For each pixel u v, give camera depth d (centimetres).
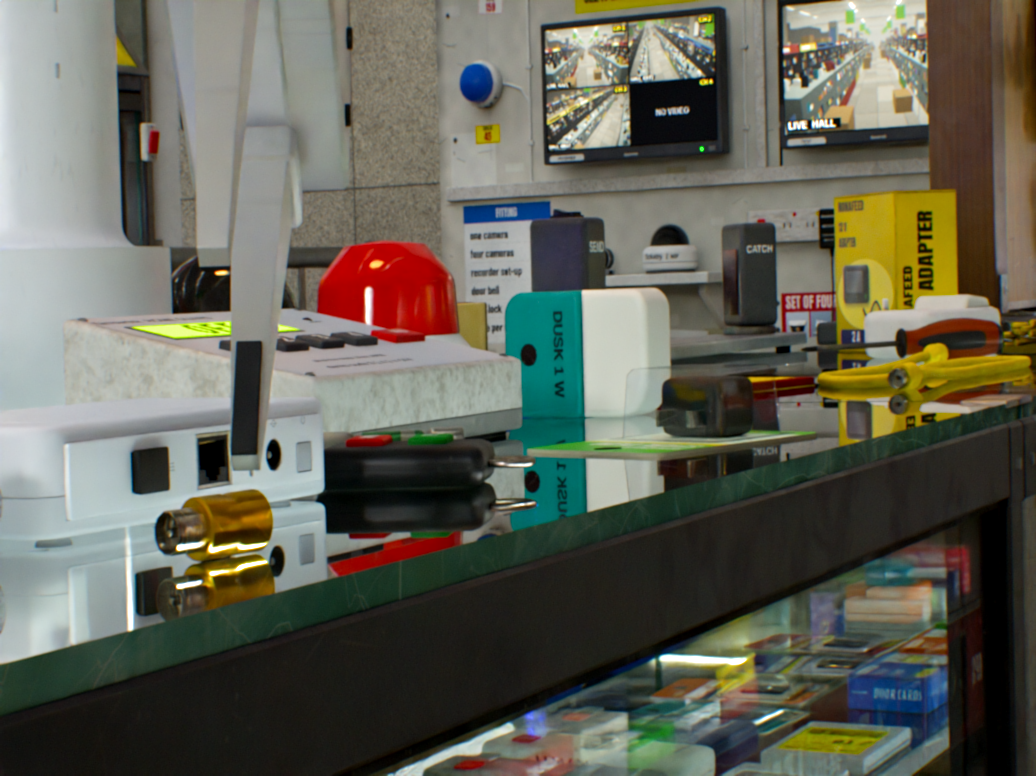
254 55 62.1
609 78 432.3
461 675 53.6
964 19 193.1
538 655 57.4
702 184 429.7
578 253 157.3
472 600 54.1
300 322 94.4
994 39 193.1
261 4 60.7
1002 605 102.6
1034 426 106.3
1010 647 102.5
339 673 48.5
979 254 193.4
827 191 419.2
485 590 54.7
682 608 66.3
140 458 59.4
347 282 104.1
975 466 96.7
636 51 429.3
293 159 63.7
